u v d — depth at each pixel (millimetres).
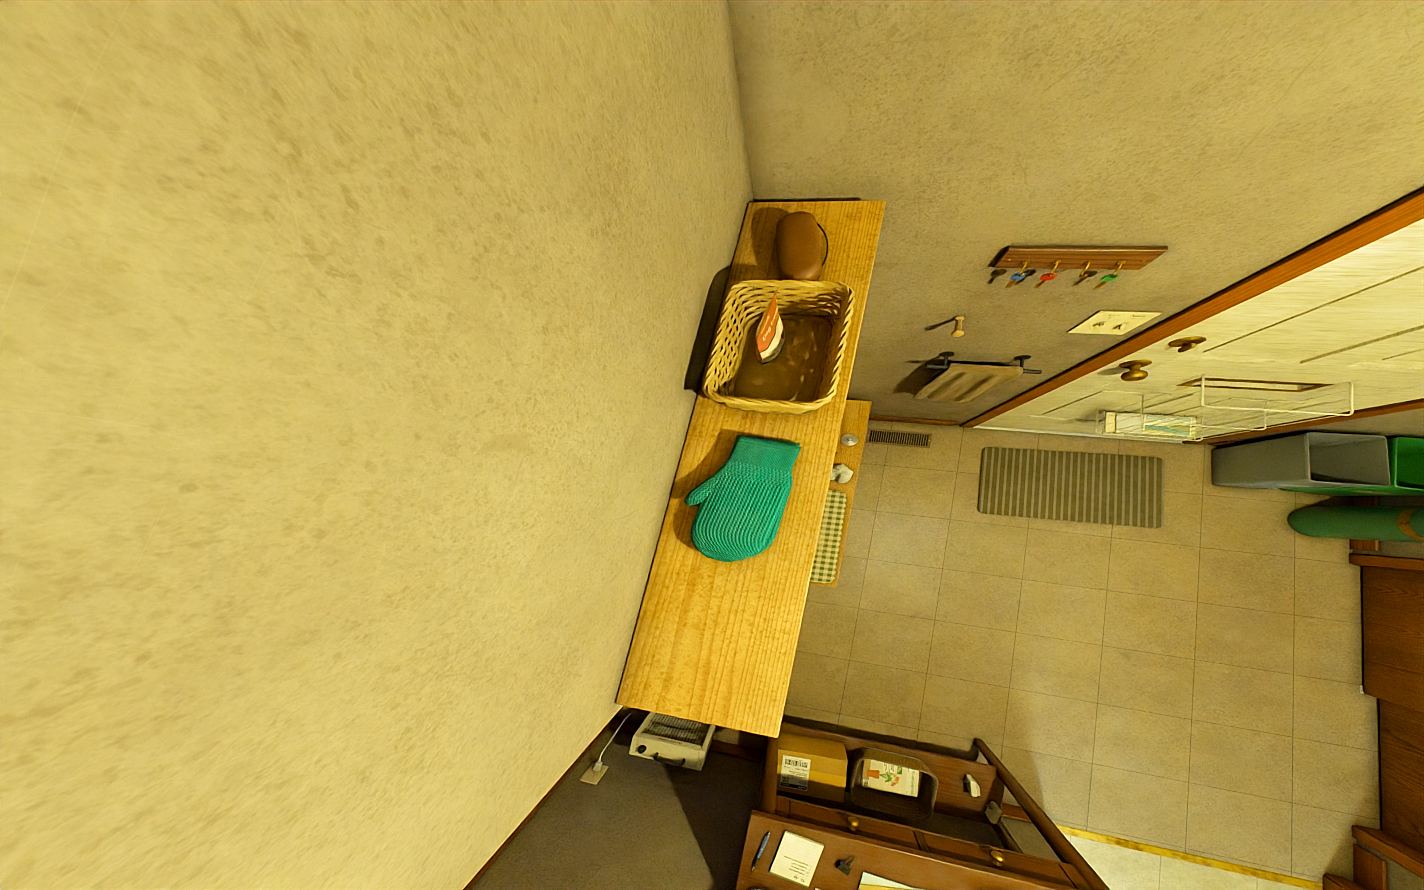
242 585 143
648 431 473
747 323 625
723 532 555
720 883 1246
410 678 221
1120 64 454
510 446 258
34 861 112
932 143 573
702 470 601
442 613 233
